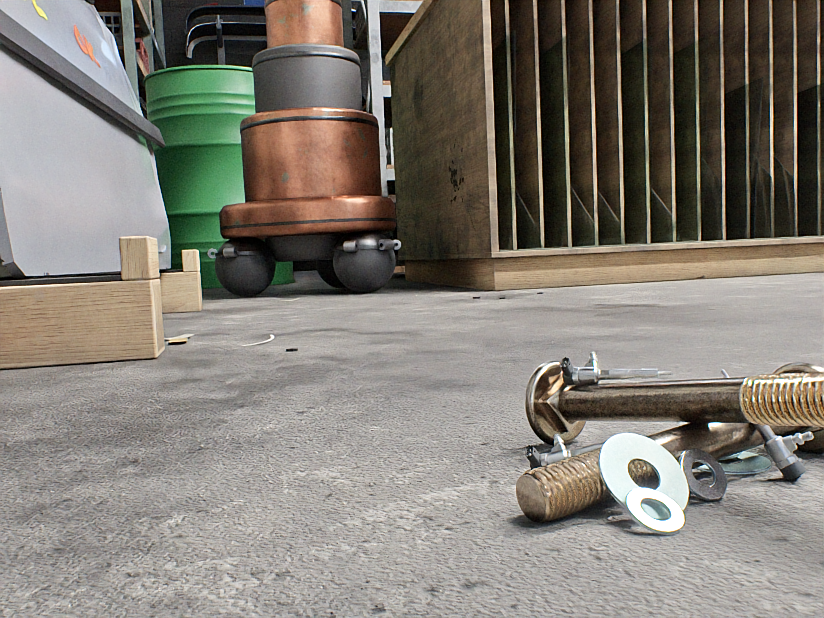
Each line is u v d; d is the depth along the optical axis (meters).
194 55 6.601
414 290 2.038
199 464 0.357
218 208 2.964
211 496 0.307
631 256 1.891
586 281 1.868
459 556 0.235
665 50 1.947
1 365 0.744
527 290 1.775
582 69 1.930
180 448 0.391
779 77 2.066
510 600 0.204
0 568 0.242
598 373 0.340
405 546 0.245
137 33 4.535
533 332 0.864
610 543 0.240
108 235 1.081
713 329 0.812
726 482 0.280
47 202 0.844
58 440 0.422
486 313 1.163
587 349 0.699
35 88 0.901
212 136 2.942
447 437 0.388
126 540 0.262
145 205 1.368
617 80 1.905
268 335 0.972
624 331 0.832
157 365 0.725
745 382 0.274
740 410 0.272
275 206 1.929
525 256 1.789
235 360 0.736
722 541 0.237
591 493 0.262
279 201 1.933
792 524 0.249
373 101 3.182
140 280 0.769
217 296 2.232
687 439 0.287
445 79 2.059
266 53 1.978
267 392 0.547
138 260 0.765
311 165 1.927
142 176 1.407
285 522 0.273
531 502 0.259
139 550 0.252
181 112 2.941
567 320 0.989
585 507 0.264
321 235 1.991
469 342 0.796
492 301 1.438
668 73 1.940
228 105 2.952
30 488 0.330
